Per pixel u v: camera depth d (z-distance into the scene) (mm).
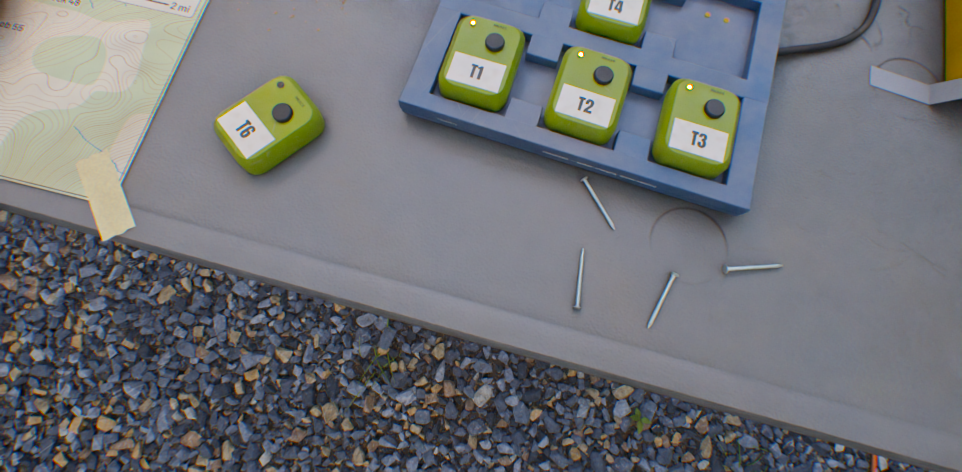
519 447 1039
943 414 361
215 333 1082
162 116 409
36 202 385
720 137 382
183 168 397
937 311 383
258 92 394
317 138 407
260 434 1020
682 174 384
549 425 1042
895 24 457
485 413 1052
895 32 455
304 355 1074
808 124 425
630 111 410
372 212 391
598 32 419
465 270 380
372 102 418
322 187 396
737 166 388
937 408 362
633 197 401
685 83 395
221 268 387
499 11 421
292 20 438
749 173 387
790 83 436
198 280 1107
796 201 405
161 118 408
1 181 389
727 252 391
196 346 1071
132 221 381
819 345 373
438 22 417
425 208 393
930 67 445
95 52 422
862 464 1038
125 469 1005
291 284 376
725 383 363
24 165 392
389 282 376
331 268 378
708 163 376
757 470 1038
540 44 414
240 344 1079
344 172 400
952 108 434
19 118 403
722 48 430
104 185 389
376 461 1018
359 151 405
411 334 1091
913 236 399
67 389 1035
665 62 412
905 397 364
